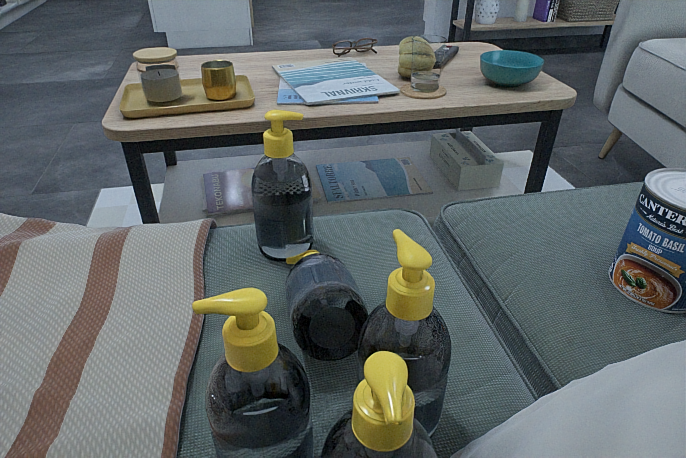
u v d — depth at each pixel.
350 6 4.163
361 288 0.505
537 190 1.213
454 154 1.325
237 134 0.983
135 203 1.495
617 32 1.544
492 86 1.114
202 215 1.200
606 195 0.673
